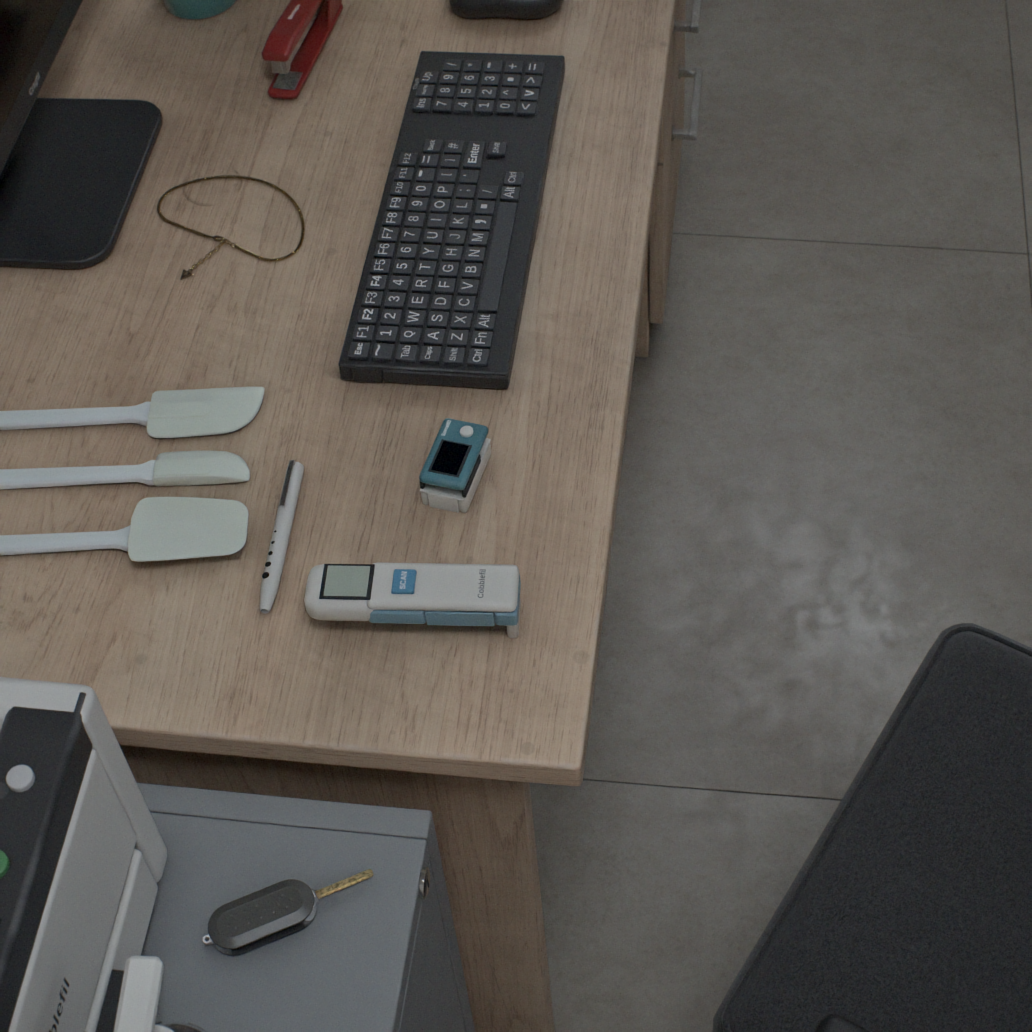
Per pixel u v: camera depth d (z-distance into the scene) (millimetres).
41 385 1450
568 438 1381
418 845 1207
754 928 1911
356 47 1700
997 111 2708
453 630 1277
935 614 2146
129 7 1767
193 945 1170
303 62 1680
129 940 1128
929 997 1366
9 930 950
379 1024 1129
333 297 1491
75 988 1039
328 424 1405
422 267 1470
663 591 2192
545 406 1403
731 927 1913
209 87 1677
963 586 2168
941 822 1467
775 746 2048
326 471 1375
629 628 2161
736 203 2610
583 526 1328
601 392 1408
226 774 1319
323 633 1282
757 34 2855
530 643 1266
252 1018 1136
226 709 1247
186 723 1242
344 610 1248
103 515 1362
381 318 1437
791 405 2364
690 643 2142
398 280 1463
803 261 2528
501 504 1345
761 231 2571
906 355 2407
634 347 1452
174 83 1684
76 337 1482
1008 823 1462
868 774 1510
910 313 2454
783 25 2867
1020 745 1503
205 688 1259
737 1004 1392
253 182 1588
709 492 2282
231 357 1456
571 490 1349
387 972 1151
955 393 2360
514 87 1612
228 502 1341
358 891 1188
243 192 1580
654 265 2296
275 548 1316
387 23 1721
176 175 1601
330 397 1422
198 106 1660
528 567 1308
